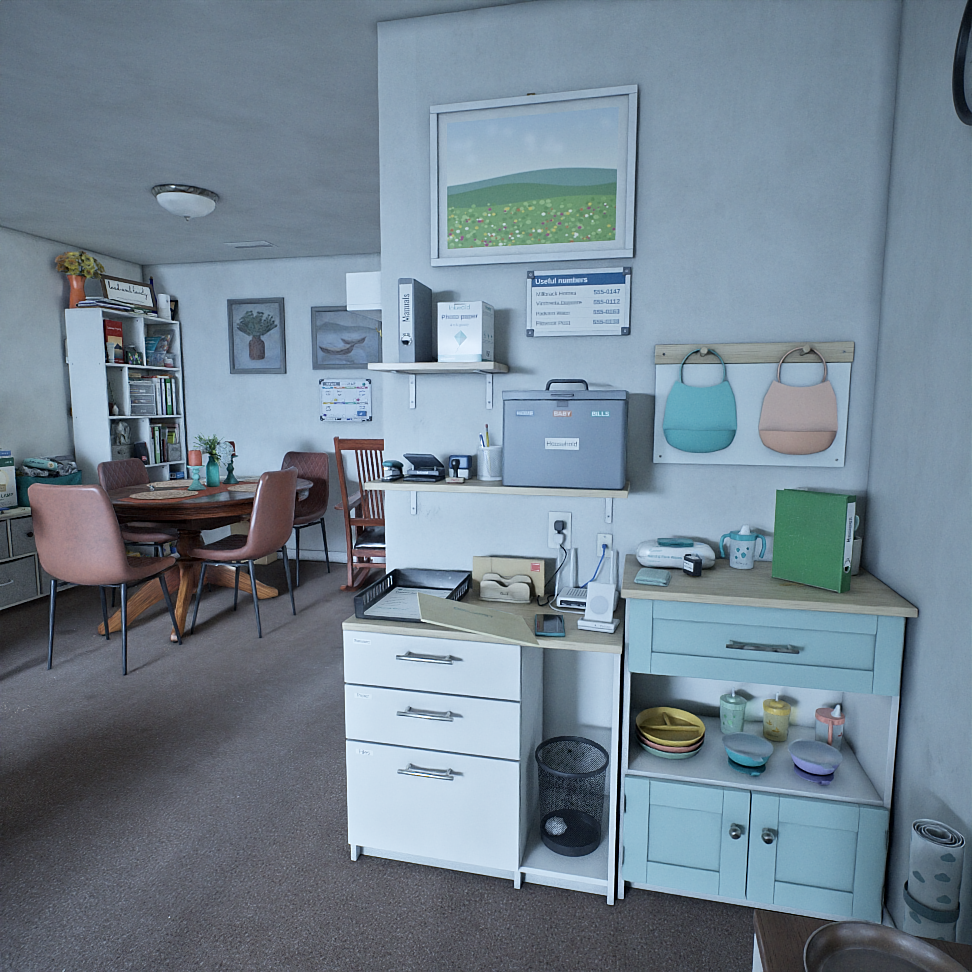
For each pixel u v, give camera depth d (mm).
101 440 4740
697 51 1782
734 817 1603
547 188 1900
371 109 2551
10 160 3100
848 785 1607
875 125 1707
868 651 1496
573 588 1976
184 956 1534
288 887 1754
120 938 1585
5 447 4330
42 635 3647
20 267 4396
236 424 5426
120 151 2985
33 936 1590
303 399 5262
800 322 1801
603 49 1835
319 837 1956
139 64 2218
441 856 1771
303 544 5412
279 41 2074
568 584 2034
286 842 1934
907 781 1485
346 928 1617
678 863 1656
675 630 1590
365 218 4050
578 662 2034
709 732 1865
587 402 1720
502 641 1668
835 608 1484
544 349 1968
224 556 3581
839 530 1549
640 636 1605
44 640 3571
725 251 1823
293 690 2959
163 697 2884
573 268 1922
